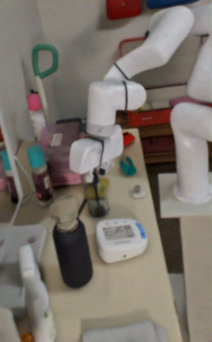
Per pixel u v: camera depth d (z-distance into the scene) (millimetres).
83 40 2351
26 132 1639
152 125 2109
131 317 723
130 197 1058
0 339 536
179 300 1562
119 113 2335
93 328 715
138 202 1032
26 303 674
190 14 964
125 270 824
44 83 2160
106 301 762
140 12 2186
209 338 1364
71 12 2279
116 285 792
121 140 1007
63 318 743
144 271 815
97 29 2319
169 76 2327
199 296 1285
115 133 983
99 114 887
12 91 1502
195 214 1068
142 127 2116
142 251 852
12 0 1686
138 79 2341
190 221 1154
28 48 1871
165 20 964
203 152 1057
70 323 731
